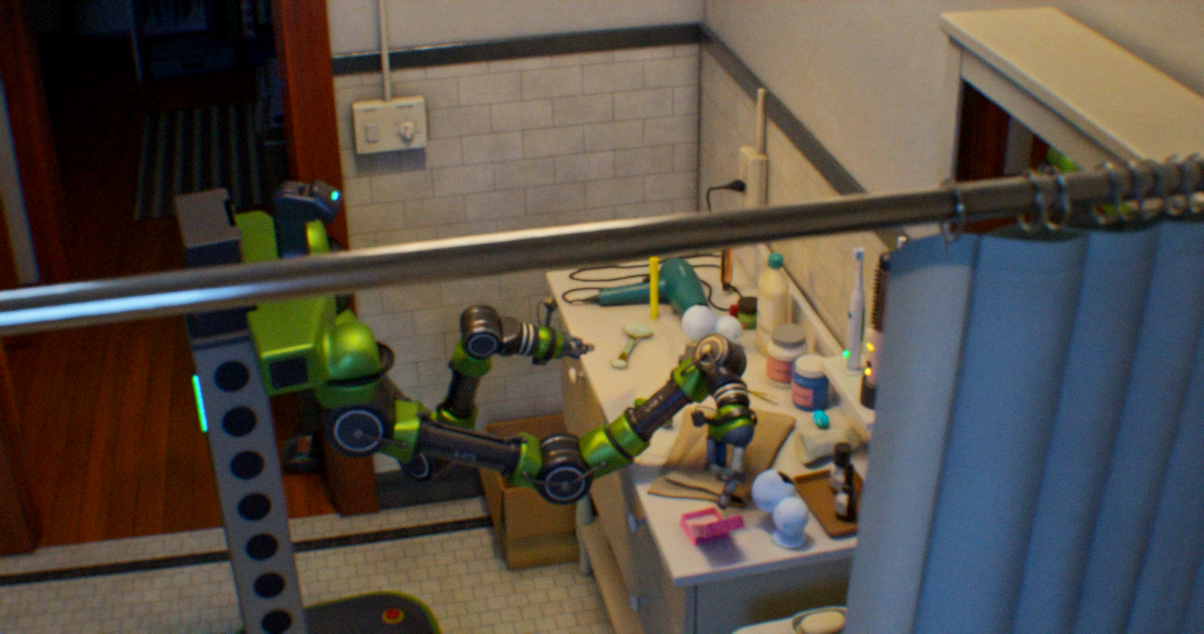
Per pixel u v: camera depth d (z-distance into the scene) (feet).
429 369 12.004
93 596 11.331
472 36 10.828
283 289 2.662
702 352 7.929
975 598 3.497
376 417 7.617
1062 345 3.185
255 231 8.534
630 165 11.616
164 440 13.479
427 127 11.037
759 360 9.368
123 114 21.589
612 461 8.042
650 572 8.410
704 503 7.968
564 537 11.739
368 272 2.694
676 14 11.156
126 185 19.075
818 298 9.244
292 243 7.941
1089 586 3.619
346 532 12.221
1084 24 5.671
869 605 3.564
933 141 7.292
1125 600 3.644
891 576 3.541
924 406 3.294
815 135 9.029
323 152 10.876
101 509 12.443
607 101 11.314
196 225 7.623
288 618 8.614
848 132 8.461
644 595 8.675
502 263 2.753
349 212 11.191
